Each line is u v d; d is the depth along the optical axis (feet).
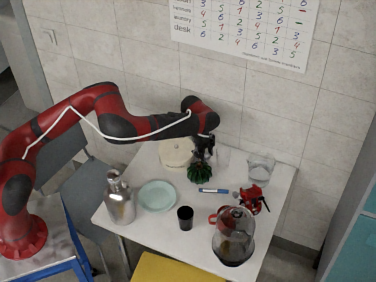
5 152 4.602
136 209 5.699
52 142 6.647
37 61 7.146
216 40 5.245
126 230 5.472
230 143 6.505
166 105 6.535
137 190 5.920
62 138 6.808
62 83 7.311
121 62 6.297
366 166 4.259
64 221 5.426
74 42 6.434
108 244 8.033
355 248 4.420
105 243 8.049
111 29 5.910
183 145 6.197
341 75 4.831
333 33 4.510
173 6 5.160
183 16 5.203
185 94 6.186
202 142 5.862
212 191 5.836
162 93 6.385
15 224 4.661
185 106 5.439
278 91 5.407
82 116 4.548
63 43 6.561
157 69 6.076
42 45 6.821
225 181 6.012
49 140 4.843
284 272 7.582
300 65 4.964
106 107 4.451
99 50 6.319
